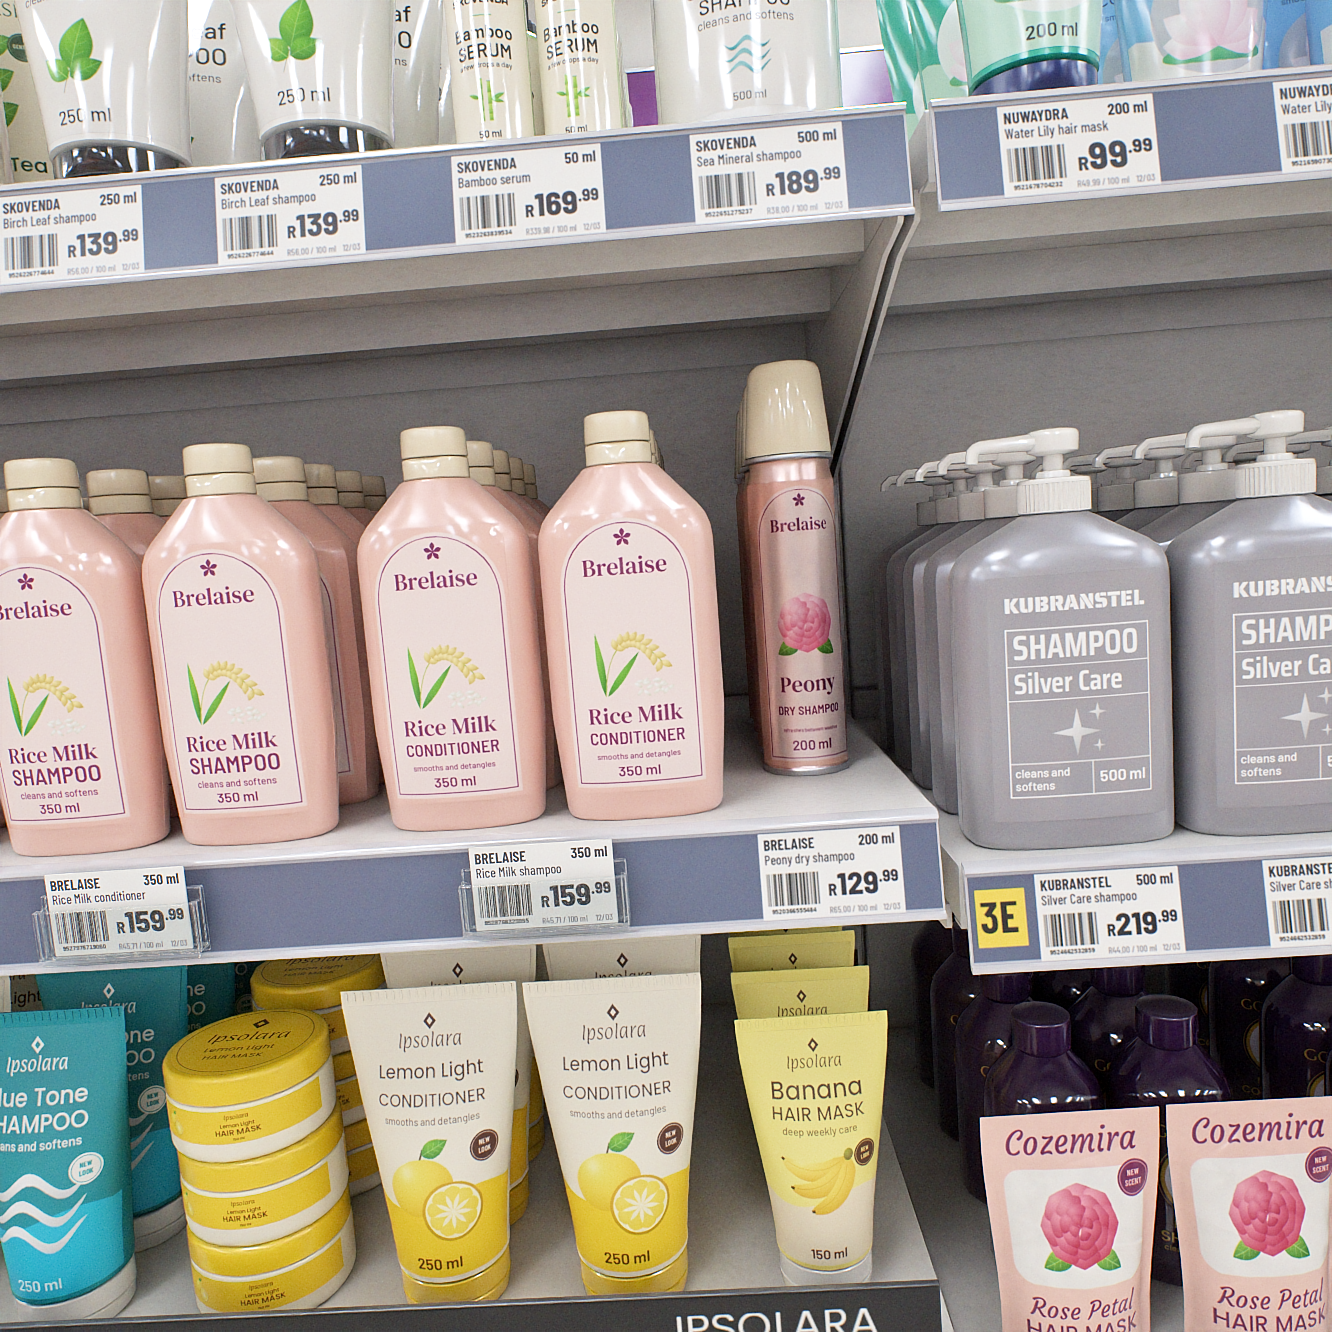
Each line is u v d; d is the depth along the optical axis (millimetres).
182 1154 528
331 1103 552
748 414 528
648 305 652
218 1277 523
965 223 516
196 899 444
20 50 521
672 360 805
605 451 455
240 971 715
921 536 632
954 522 620
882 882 441
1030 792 459
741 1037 520
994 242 524
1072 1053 559
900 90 571
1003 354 801
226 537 458
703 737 466
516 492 620
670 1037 520
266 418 824
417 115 522
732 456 816
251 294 532
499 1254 533
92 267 421
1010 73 430
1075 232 518
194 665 464
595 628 457
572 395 815
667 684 459
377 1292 547
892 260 490
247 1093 512
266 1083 516
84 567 465
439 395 818
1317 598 445
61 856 480
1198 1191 493
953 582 472
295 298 533
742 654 834
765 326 800
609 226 412
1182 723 469
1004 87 432
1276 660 448
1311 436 563
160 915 443
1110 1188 490
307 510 531
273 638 463
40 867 458
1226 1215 489
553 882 436
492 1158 523
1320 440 564
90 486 530
